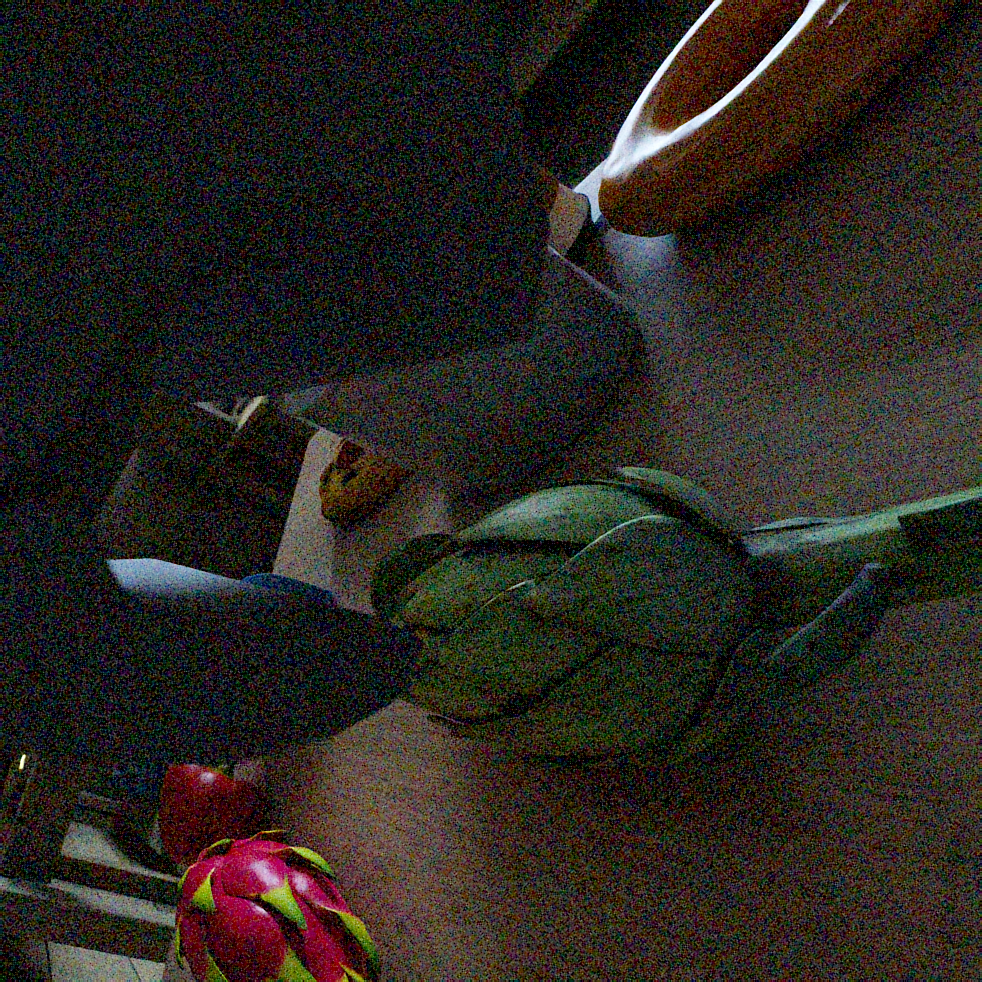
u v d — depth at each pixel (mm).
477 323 64
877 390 144
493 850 204
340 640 69
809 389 159
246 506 2102
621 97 1530
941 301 138
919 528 105
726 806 145
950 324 135
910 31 151
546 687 133
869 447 142
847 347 153
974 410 126
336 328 73
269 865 239
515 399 221
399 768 267
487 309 65
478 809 216
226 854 268
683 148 190
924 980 107
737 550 127
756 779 141
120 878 990
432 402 226
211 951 228
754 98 172
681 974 142
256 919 219
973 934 104
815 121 167
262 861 242
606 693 123
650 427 202
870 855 119
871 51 154
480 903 202
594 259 258
